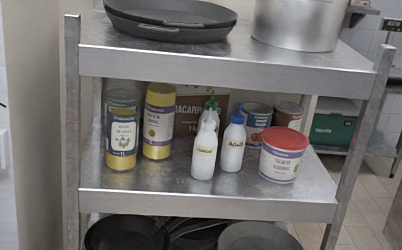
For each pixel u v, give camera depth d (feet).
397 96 14.310
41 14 3.763
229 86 3.251
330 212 3.832
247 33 3.978
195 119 4.561
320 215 3.837
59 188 5.125
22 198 3.592
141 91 4.841
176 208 3.681
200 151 3.737
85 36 3.236
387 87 12.042
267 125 4.490
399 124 14.768
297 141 3.906
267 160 3.920
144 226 4.703
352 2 12.385
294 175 3.972
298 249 4.685
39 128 3.982
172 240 4.519
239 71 3.207
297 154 3.840
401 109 14.529
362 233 10.608
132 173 3.827
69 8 4.402
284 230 4.876
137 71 3.144
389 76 12.155
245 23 4.380
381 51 3.259
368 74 3.301
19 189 3.487
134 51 3.080
